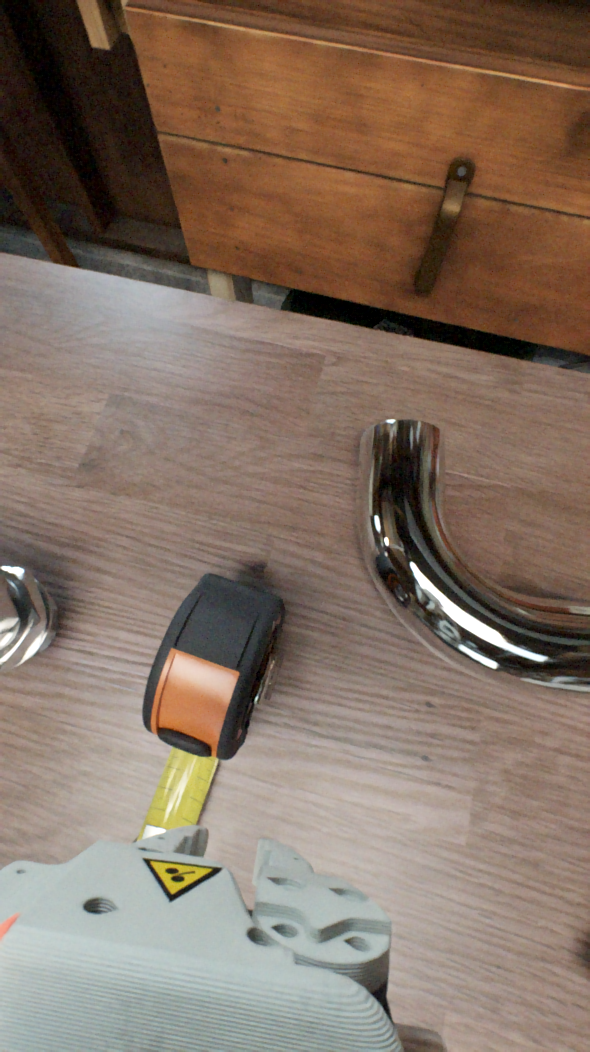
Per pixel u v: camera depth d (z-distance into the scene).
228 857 0.227
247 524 0.279
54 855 0.227
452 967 0.213
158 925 0.053
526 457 0.291
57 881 0.059
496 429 0.297
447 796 0.234
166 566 0.271
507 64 0.303
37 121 1.109
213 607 0.191
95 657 0.256
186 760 0.230
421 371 0.311
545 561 0.271
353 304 0.899
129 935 0.050
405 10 0.299
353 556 0.272
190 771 0.229
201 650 0.178
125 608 0.264
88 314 0.326
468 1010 0.208
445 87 0.315
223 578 0.210
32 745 0.242
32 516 0.281
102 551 0.274
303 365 0.313
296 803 0.234
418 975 0.212
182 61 0.344
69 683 0.252
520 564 0.270
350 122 0.351
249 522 0.279
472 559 0.271
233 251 0.497
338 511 0.281
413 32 0.307
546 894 0.222
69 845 0.229
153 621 0.261
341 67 0.320
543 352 1.202
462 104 0.321
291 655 0.256
